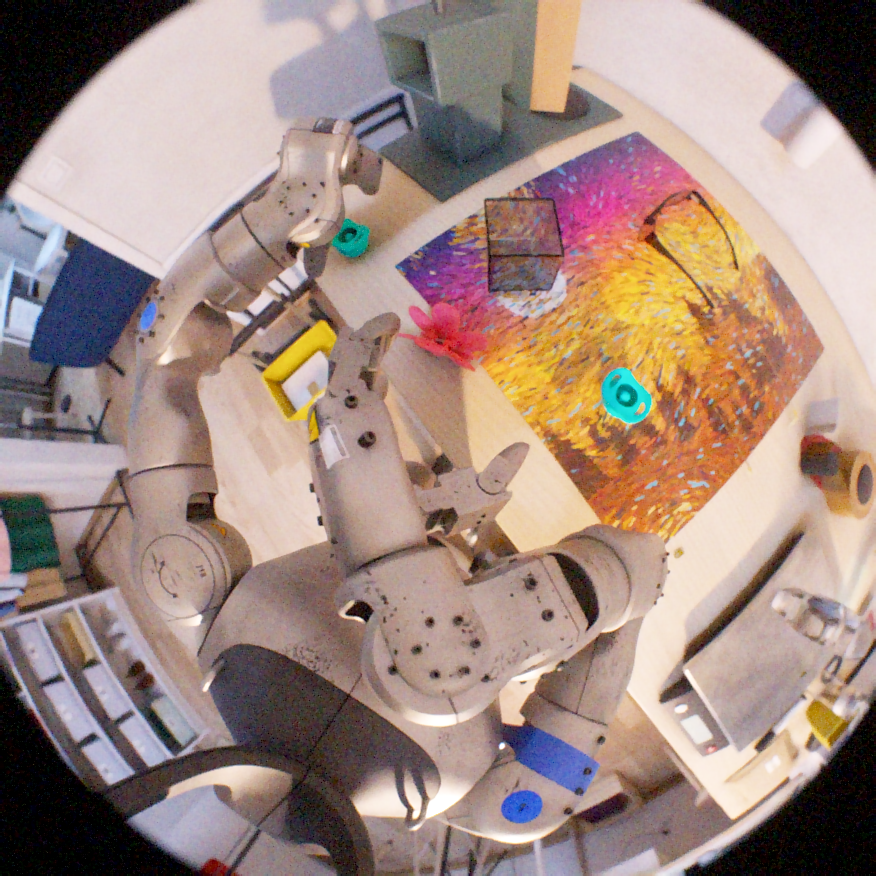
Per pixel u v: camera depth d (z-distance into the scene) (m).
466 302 0.370
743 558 0.311
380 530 0.125
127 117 0.354
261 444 1.362
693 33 0.174
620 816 0.890
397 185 0.394
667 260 0.344
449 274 0.375
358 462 0.129
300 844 0.068
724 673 0.270
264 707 0.124
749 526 0.313
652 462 0.335
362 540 0.122
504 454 0.193
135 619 1.433
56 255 1.342
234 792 0.072
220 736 1.319
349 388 0.152
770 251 0.324
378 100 0.792
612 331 0.348
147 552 0.147
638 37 0.248
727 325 0.330
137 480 0.159
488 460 0.357
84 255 0.811
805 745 0.234
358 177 0.238
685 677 0.307
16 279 1.401
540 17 0.189
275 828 0.072
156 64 0.285
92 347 1.164
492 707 0.176
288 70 0.545
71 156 0.308
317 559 0.219
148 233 0.704
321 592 0.187
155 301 0.173
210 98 0.482
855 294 0.253
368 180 0.254
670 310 0.341
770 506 0.310
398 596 0.108
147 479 0.160
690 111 0.310
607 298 0.351
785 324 0.317
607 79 0.378
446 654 0.097
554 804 0.118
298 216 0.178
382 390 0.248
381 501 0.128
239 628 0.149
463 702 0.093
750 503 0.315
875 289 0.209
